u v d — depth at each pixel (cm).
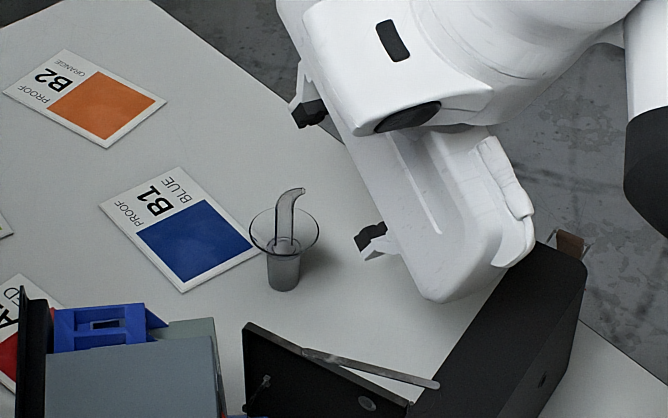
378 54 65.9
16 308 89.7
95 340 74.1
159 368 71.0
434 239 74.3
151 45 109.5
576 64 255.8
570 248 83.8
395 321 90.4
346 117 65.9
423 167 74.0
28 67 107.0
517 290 79.8
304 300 91.4
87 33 110.2
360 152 77.6
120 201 96.9
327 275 93.0
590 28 63.1
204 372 70.8
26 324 73.3
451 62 66.3
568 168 236.0
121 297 91.0
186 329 76.9
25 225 95.2
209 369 70.9
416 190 74.7
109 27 110.9
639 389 87.2
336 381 77.1
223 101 105.1
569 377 87.7
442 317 90.8
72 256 93.4
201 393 69.8
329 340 89.1
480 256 72.1
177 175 98.9
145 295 91.2
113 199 97.0
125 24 111.2
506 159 71.2
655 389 87.2
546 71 66.2
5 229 94.6
